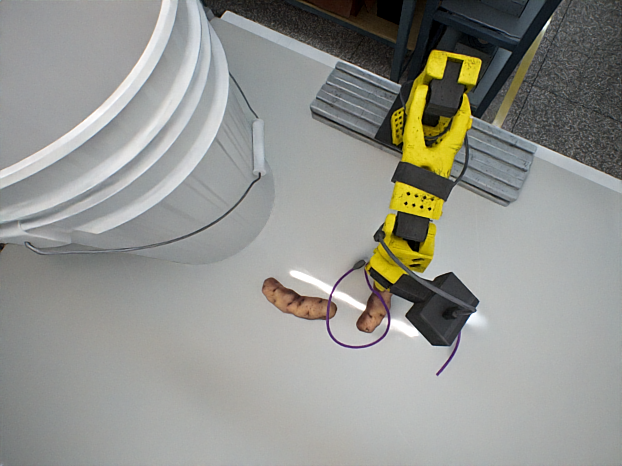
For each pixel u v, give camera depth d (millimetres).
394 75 1382
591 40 1687
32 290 500
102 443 445
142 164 226
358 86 558
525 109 1571
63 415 454
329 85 566
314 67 616
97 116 179
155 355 476
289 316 493
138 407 458
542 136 1531
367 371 472
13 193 187
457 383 469
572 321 493
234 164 349
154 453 442
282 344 482
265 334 485
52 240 235
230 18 651
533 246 525
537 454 445
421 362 476
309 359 476
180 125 235
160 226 309
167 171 256
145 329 486
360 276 510
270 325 489
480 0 1075
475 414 458
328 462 441
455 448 447
